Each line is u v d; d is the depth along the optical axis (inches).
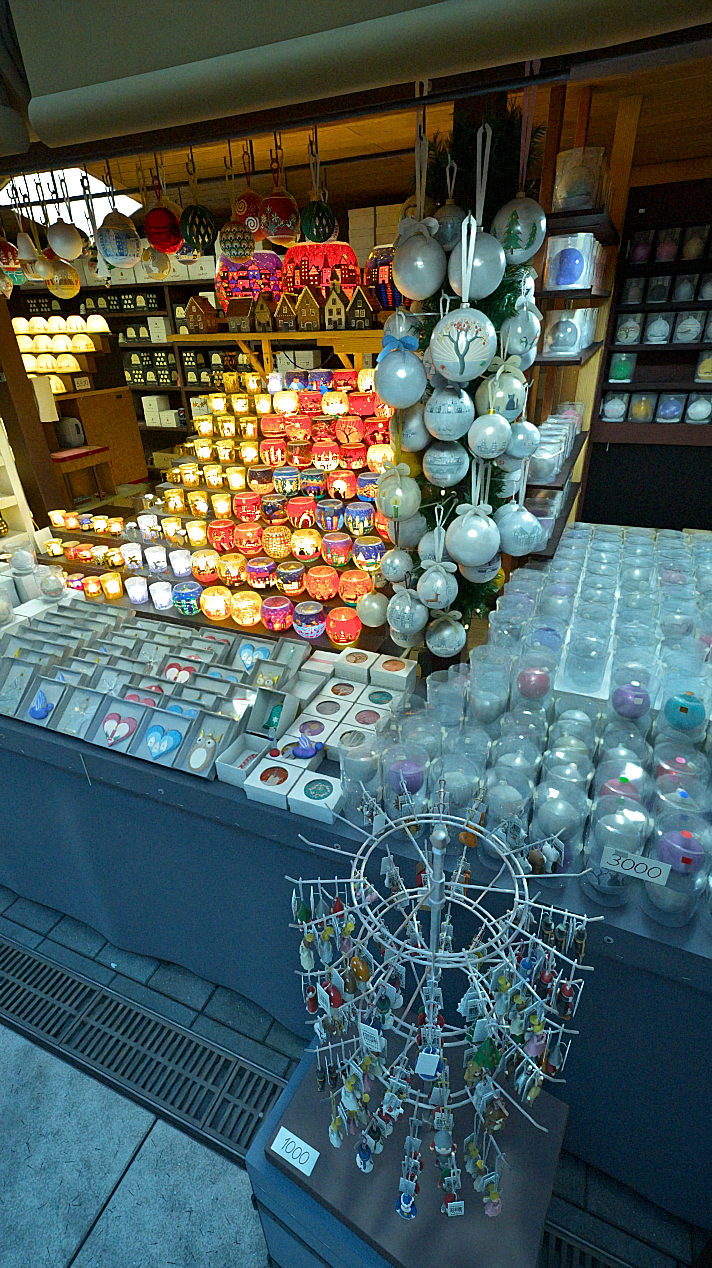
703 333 85.21
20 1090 62.04
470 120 41.05
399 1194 29.55
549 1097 39.88
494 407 44.19
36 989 71.19
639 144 93.51
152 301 151.66
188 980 71.33
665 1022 40.75
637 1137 47.89
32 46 16.18
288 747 51.55
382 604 55.93
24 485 98.56
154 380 159.57
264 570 74.74
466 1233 34.32
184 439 175.20
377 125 78.19
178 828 55.51
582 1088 48.18
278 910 54.42
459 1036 51.69
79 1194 54.64
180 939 66.40
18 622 71.21
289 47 13.61
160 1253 51.08
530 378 64.17
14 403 91.17
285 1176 37.97
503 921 32.68
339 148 88.14
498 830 30.10
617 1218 52.07
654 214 76.94
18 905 81.49
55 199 63.17
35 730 58.34
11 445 95.46
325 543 74.18
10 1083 62.65
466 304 38.40
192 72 14.63
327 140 83.87
